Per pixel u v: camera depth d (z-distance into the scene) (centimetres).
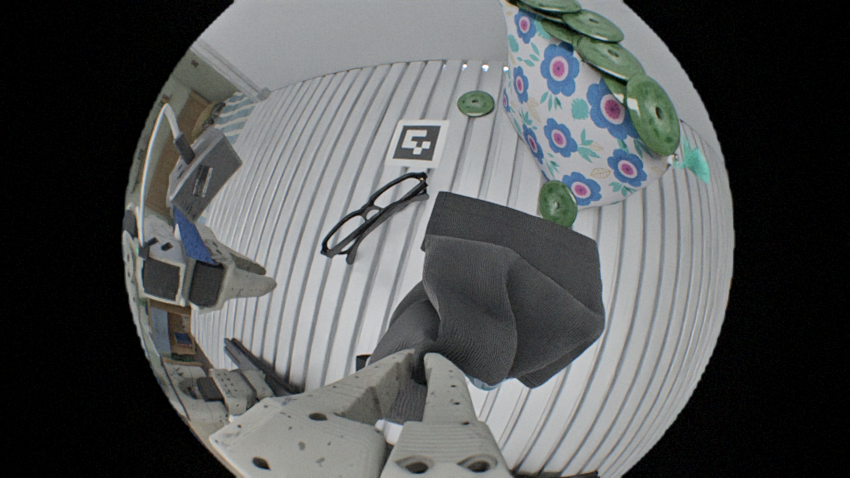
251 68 38.8
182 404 7.8
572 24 9.6
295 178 36.8
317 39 31.8
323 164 35.5
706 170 5.8
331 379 27.5
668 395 14.2
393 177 31.2
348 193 32.8
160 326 108.9
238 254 17.5
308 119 40.5
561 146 18.9
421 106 32.9
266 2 18.2
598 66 9.2
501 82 30.9
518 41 17.2
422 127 31.9
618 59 8.6
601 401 19.2
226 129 103.5
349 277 31.2
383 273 28.7
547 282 21.6
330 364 28.0
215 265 12.0
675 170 20.5
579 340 18.3
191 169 7.3
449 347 11.2
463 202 27.5
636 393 16.8
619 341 19.6
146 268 6.0
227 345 30.7
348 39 32.1
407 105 34.9
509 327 18.8
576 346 18.6
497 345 15.1
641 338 18.7
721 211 15.2
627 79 8.4
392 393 8.5
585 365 20.3
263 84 46.1
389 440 23.6
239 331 34.1
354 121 35.9
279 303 32.3
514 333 18.4
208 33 16.4
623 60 8.4
